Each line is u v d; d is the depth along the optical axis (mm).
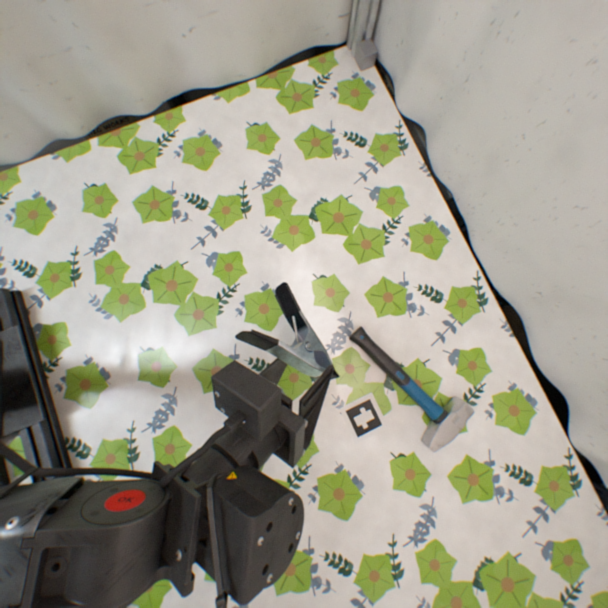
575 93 335
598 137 327
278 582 498
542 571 505
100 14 446
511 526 515
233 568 188
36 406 492
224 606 176
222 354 553
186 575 194
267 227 590
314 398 346
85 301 565
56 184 599
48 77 500
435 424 515
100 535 174
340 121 626
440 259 584
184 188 600
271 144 616
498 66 398
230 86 942
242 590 181
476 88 444
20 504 178
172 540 211
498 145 457
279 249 583
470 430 537
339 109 630
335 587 498
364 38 617
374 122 626
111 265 575
